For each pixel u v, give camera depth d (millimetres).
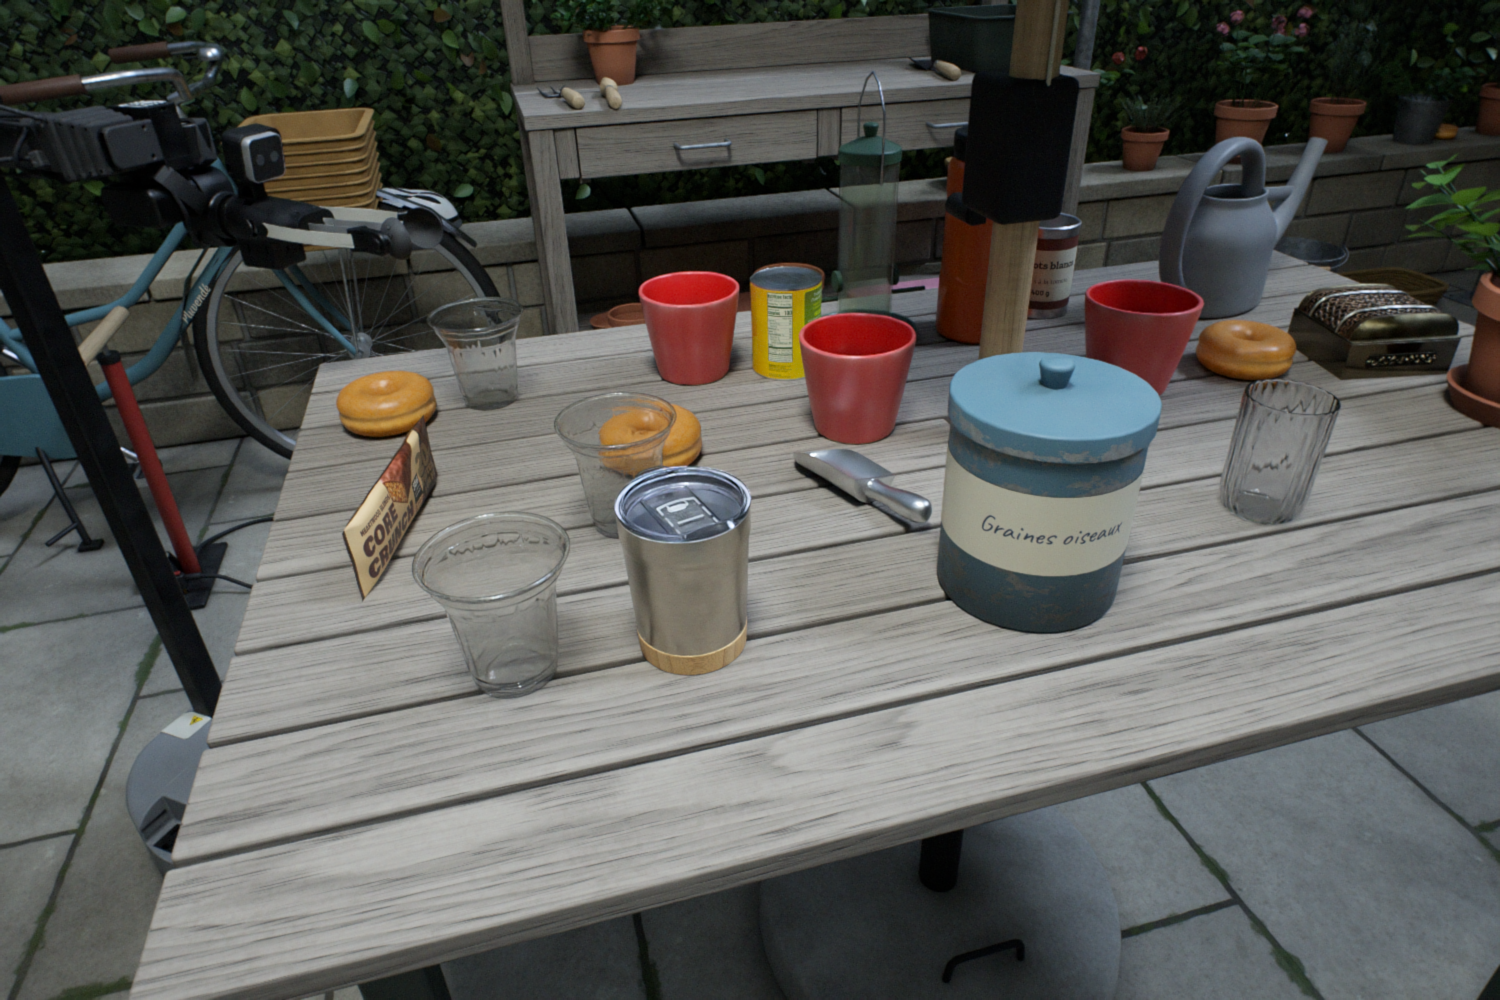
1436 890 1286
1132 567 702
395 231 870
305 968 447
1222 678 598
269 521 2189
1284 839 1363
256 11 2580
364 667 630
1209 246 1080
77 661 1779
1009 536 607
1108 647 626
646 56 2303
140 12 2493
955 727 568
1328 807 1409
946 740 559
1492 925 1240
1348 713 576
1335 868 1320
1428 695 590
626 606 679
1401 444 850
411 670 626
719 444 887
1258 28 3353
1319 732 578
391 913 471
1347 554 708
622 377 1026
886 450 868
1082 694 589
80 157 861
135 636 1838
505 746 565
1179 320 884
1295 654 615
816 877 1253
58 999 1208
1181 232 1053
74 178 875
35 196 2615
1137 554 717
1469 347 1031
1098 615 646
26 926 1299
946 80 2104
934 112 2083
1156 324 884
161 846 1277
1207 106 3469
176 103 1846
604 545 747
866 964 1147
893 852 1272
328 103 2697
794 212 2659
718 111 1954
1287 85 3508
